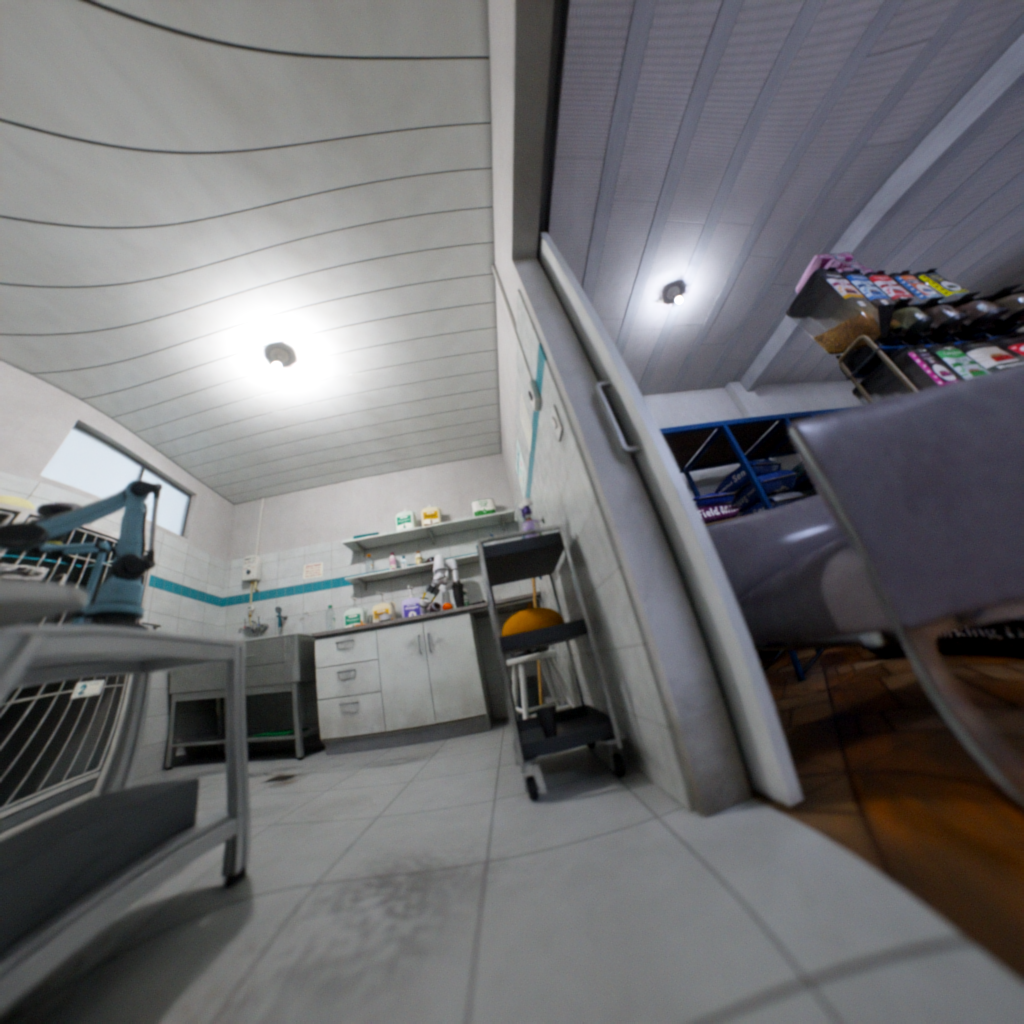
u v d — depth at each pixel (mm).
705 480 3414
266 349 1975
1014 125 1892
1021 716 580
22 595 317
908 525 469
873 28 1400
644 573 812
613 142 1576
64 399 1719
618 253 2271
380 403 2697
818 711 910
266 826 874
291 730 2223
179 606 2405
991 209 2298
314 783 1376
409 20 932
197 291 1494
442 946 388
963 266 2711
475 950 375
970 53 1579
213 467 2805
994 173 2083
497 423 3268
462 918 438
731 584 1065
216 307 1612
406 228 1573
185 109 994
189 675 2105
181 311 1551
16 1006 532
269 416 2492
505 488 3562
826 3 1307
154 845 540
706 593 729
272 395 2322
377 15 917
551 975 326
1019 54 1598
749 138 1606
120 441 2041
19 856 464
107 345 1564
